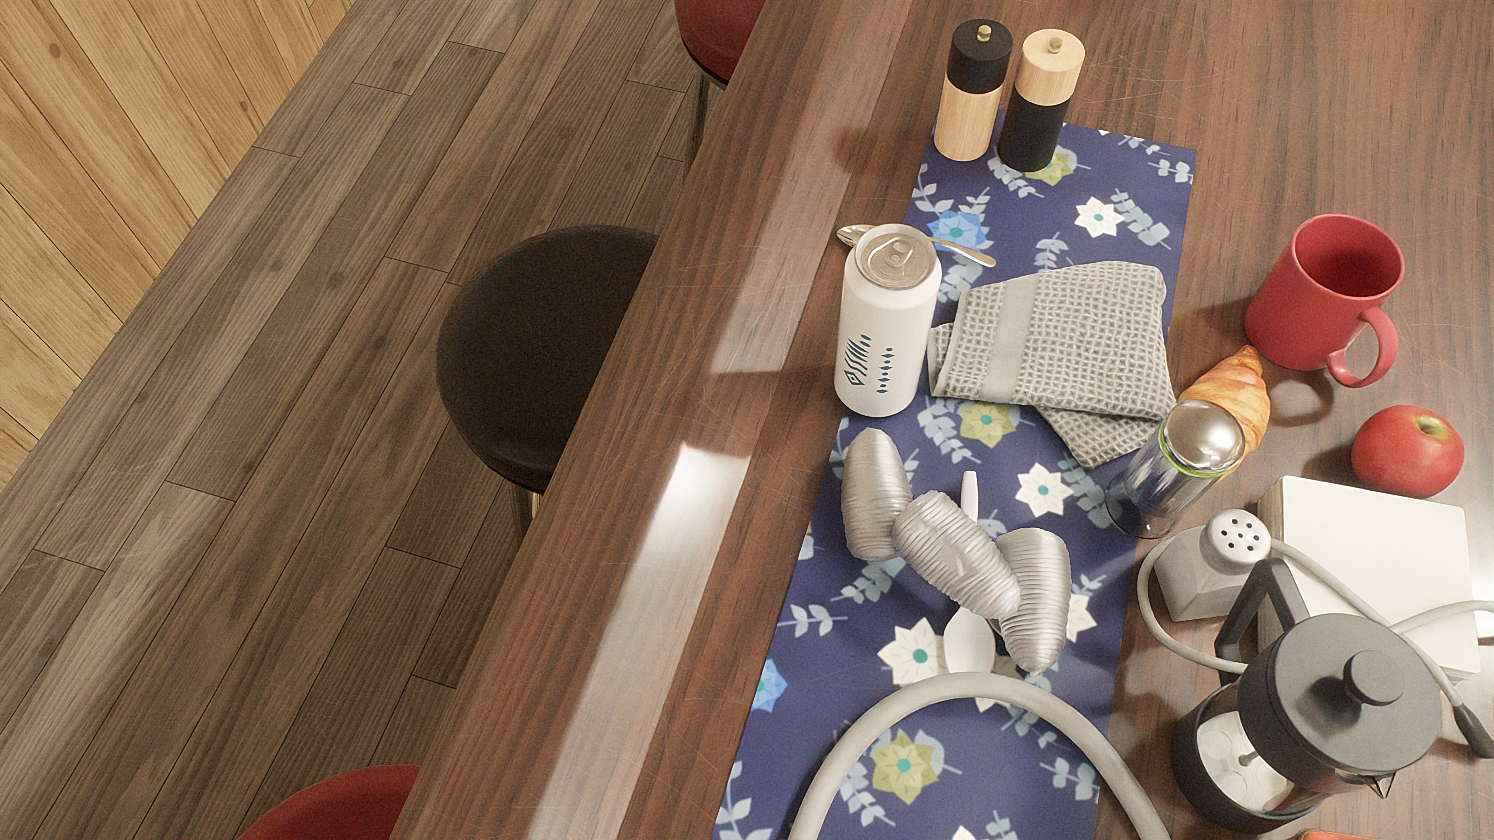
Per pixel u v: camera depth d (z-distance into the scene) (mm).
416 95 2557
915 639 786
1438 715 583
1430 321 917
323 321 2243
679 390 857
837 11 1069
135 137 2152
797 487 849
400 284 2287
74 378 2159
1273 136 1022
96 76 2026
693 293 902
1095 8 1111
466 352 1287
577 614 767
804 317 928
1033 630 740
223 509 2035
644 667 765
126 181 2159
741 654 784
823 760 745
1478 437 863
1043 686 768
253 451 2095
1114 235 965
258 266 2315
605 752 735
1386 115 1033
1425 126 1025
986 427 871
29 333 2028
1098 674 772
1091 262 950
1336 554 769
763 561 819
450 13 2693
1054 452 859
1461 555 767
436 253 2326
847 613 796
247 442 2105
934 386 887
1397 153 1009
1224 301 930
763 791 735
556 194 2403
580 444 843
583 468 823
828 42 1048
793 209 958
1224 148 1015
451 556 1983
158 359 2202
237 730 1833
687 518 817
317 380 2172
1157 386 851
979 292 909
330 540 2002
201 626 1924
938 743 749
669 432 839
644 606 780
